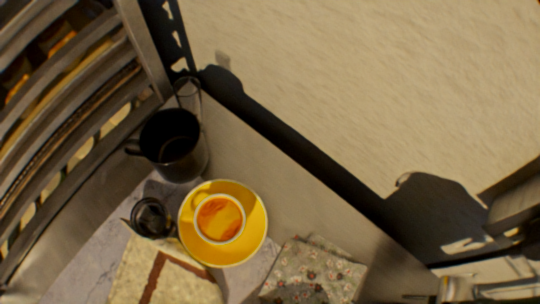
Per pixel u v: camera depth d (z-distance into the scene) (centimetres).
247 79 46.1
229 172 40.5
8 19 23.5
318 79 33.1
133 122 50.6
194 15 41.5
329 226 37.2
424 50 19.3
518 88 13.8
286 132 50.6
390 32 20.6
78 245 35.5
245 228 36.3
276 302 31.6
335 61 28.6
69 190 45.0
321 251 34.2
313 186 39.6
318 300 31.4
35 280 32.1
